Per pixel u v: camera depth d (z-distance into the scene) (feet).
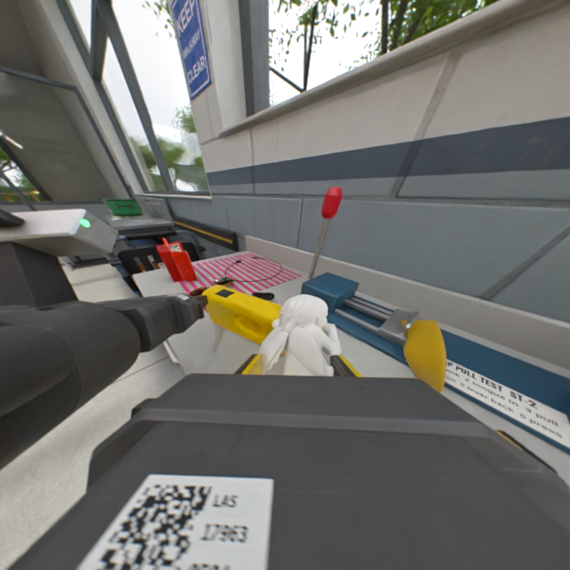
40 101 10.284
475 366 0.815
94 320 0.332
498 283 0.927
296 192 1.550
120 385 2.876
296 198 1.589
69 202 6.633
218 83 1.630
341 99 1.027
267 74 1.717
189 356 0.873
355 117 1.020
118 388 2.831
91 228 0.320
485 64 0.670
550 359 0.867
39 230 0.283
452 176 0.861
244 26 1.498
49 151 11.342
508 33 0.615
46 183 11.908
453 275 1.040
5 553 1.528
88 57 4.828
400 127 0.910
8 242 0.282
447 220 0.947
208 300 0.893
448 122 0.795
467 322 1.040
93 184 13.303
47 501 1.788
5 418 0.189
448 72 0.738
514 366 0.819
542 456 0.556
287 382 0.202
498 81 0.668
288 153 1.428
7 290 0.296
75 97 6.463
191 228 3.817
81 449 2.153
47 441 2.216
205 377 0.218
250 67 1.627
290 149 1.400
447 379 0.753
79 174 12.621
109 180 11.087
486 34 0.646
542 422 0.613
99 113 5.505
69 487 1.875
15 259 0.288
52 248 0.315
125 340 0.361
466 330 1.062
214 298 0.870
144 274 1.739
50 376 0.187
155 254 2.783
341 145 1.136
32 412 0.211
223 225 2.847
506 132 0.705
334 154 1.190
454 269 1.024
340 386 0.191
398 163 0.981
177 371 3.121
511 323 0.906
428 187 0.940
